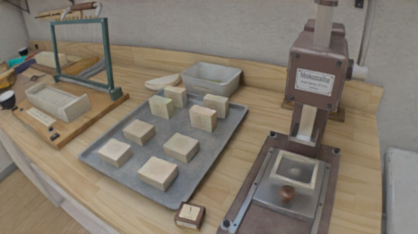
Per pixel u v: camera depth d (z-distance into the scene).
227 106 0.644
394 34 0.507
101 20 0.640
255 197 0.395
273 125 0.617
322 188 0.401
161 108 0.650
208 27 0.794
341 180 0.444
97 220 0.801
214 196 0.445
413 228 0.375
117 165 0.510
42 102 0.696
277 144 0.530
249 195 0.407
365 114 0.626
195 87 0.760
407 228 0.382
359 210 0.378
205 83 0.726
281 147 0.520
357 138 0.545
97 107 0.711
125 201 0.442
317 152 0.465
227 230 0.364
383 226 0.685
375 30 0.533
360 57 0.290
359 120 0.605
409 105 0.572
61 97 0.739
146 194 0.430
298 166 0.446
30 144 0.603
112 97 0.727
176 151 0.514
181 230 0.387
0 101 0.741
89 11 1.046
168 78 0.842
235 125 0.593
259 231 0.358
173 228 0.391
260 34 0.718
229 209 0.399
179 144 0.532
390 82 0.577
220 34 0.787
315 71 0.286
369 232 0.335
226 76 0.810
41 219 1.271
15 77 1.075
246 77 0.795
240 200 0.413
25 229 1.190
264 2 0.656
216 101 0.628
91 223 1.167
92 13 1.043
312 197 0.382
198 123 0.608
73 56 1.269
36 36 1.478
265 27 0.697
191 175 0.490
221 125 0.628
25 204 1.361
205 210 0.403
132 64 1.047
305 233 0.343
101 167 0.519
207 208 0.423
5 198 1.386
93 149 0.566
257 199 0.391
